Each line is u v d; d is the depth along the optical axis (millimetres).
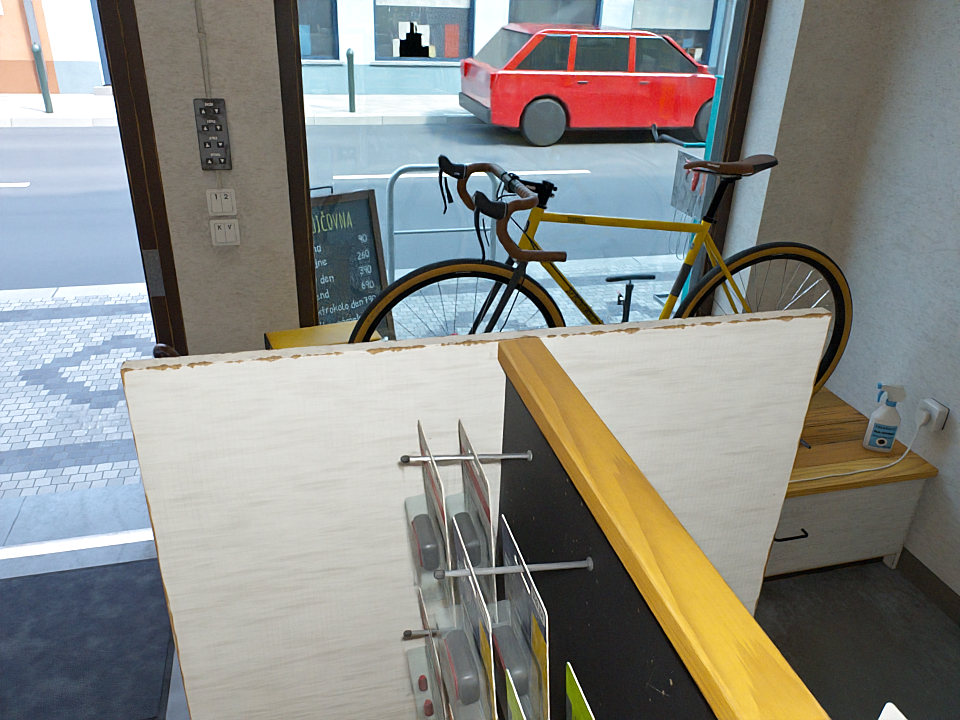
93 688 2155
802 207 2849
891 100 2586
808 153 2753
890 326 2674
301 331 2380
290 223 2386
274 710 800
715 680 350
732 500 838
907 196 2554
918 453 2599
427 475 649
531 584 483
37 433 3329
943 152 2401
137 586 2517
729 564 884
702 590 400
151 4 2035
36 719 2060
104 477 3059
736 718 334
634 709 466
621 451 517
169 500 658
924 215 2493
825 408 2862
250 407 639
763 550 888
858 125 2741
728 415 781
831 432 2707
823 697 2224
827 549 2565
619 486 481
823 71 2625
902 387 2503
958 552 2473
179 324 2426
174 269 2346
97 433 3346
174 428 630
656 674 431
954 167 2367
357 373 651
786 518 2443
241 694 779
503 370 687
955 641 2437
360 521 721
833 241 2916
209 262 2375
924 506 2593
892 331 2667
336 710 824
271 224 2373
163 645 2301
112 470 3103
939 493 2527
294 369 634
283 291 2478
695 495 820
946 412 2455
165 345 2236
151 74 2107
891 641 2427
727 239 3047
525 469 652
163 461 641
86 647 2284
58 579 2533
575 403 574
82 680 2178
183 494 659
